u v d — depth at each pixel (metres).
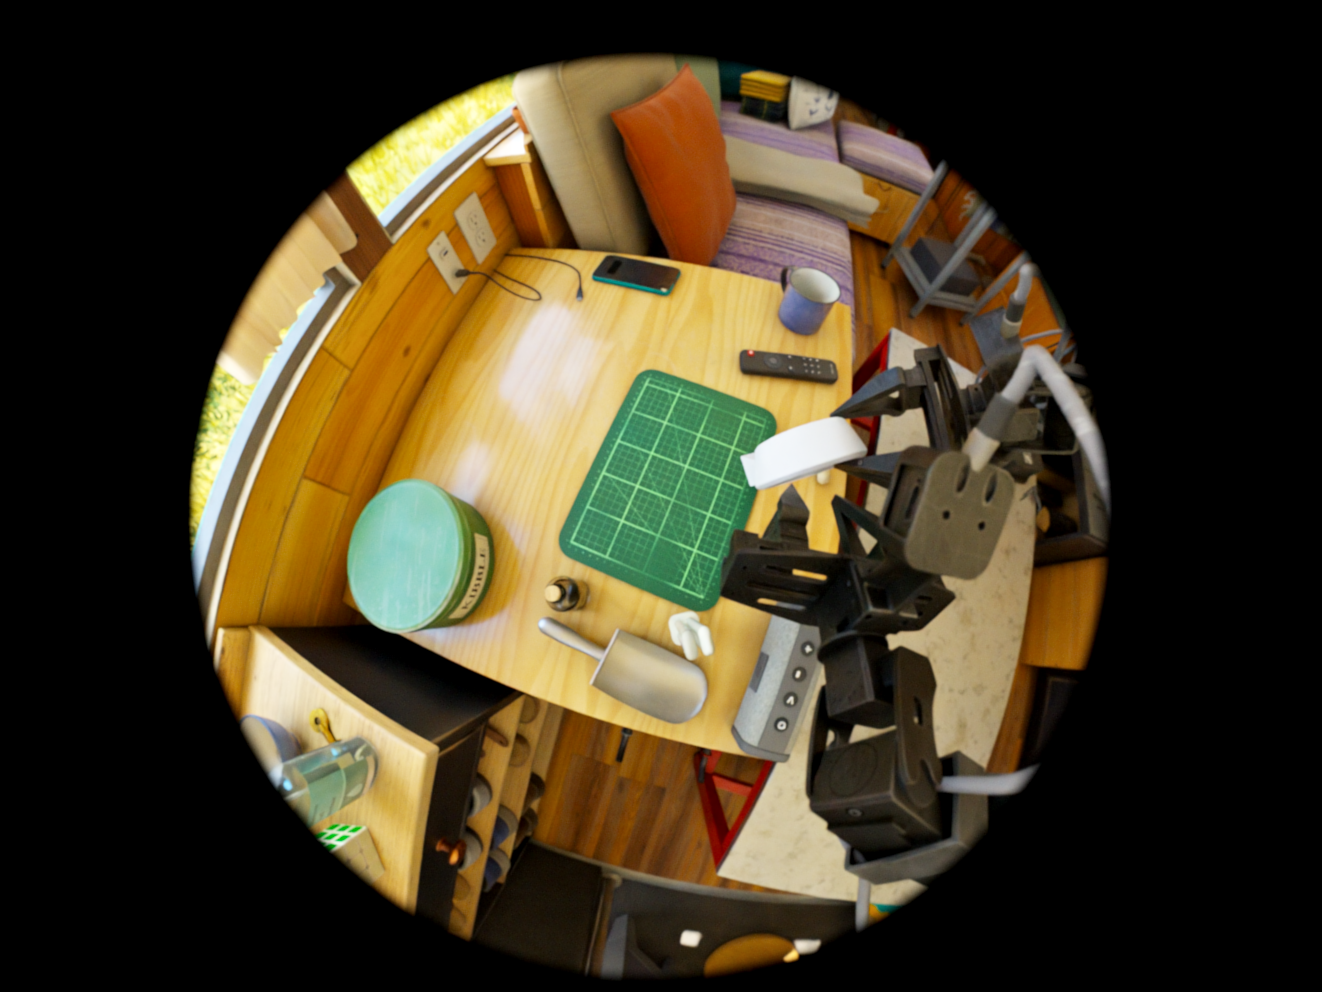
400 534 0.359
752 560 0.179
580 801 0.860
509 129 0.418
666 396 0.478
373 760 0.225
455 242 0.445
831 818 0.110
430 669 0.434
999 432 0.087
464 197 0.413
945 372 0.232
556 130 0.352
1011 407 0.081
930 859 0.080
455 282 0.481
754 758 0.878
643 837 0.826
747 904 0.747
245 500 0.253
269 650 0.259
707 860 0.799
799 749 0.464
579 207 0.492
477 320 0.535
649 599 0.418
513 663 0.403
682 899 0.763
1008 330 0.127
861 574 0.152
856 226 1.291
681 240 0.584
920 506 0.105
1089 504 0.614
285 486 0.305
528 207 0.515
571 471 0.459
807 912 0.722
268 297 0.200
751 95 0.902
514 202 0.505
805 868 0.408
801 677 0.320
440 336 0.505
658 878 0.786
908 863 0.086
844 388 0.480
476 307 0.544
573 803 0.858
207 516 0.232
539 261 0.567
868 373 0.781
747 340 0.503
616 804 0.856
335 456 0.374
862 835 0.100
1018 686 0.859
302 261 0.216
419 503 0.367
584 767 0.887
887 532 0.123
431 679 0.404
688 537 0.430
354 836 0.197
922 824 0.084
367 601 0.341
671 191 0.492
